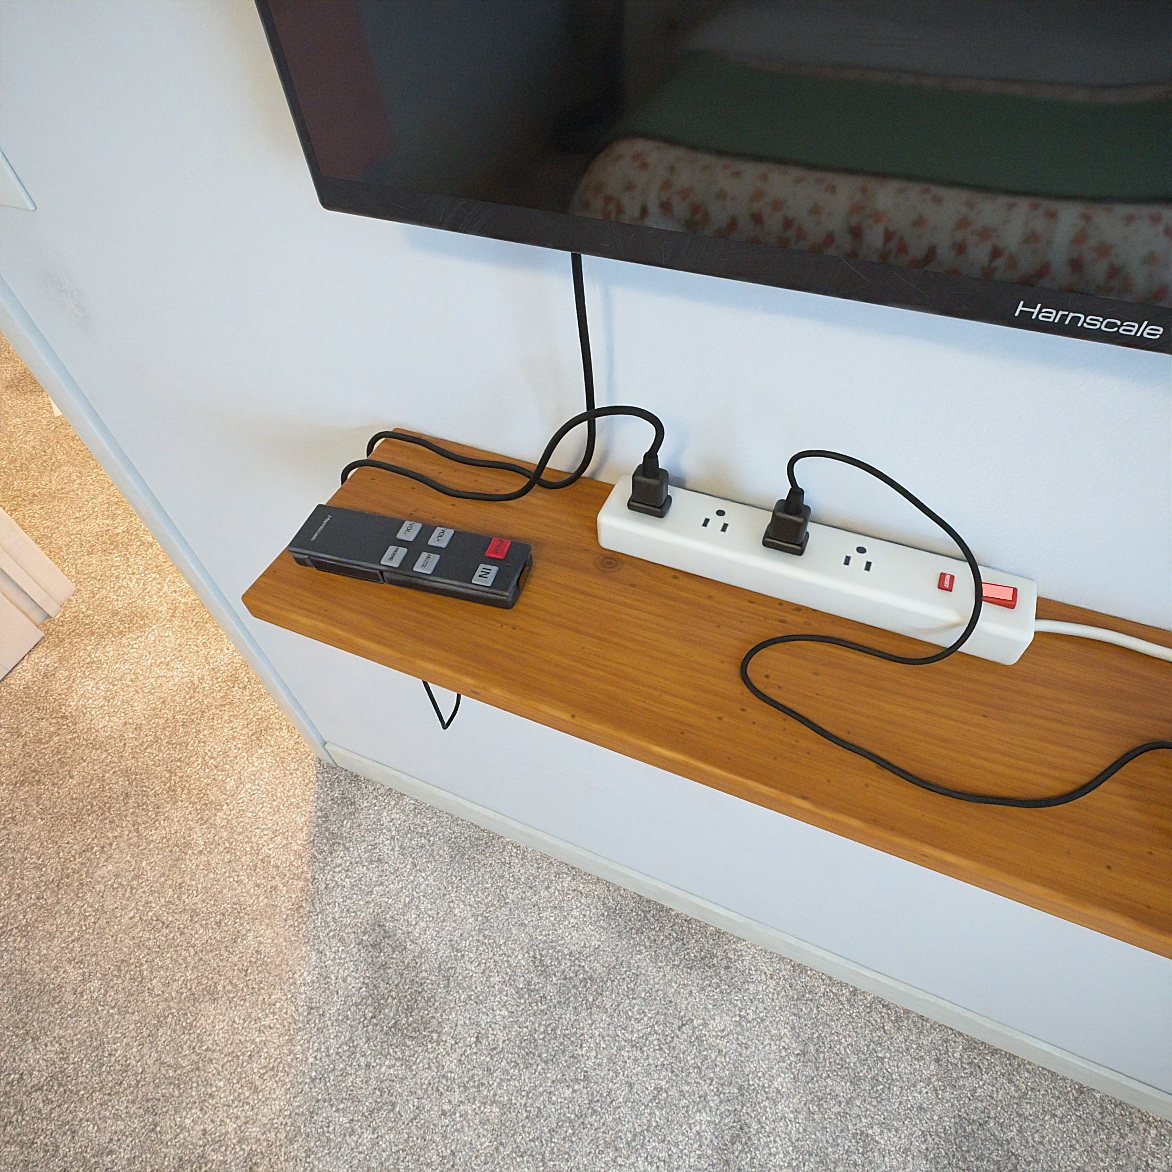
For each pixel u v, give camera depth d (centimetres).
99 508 197.9
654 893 125.4
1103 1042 98.1
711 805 92.8
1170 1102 101.3
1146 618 46.2
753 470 50.2
